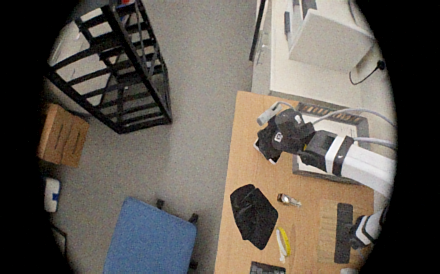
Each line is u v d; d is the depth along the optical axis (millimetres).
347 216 563
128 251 799
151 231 833
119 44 705
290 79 780
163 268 790
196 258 1202
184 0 1956
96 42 1074
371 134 672
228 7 1906
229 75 1633
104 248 1213
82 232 1242
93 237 1234
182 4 1934
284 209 604
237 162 654
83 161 1410
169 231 836
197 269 1181
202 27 1815
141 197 1326
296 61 809
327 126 675
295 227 585
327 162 357
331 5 653
